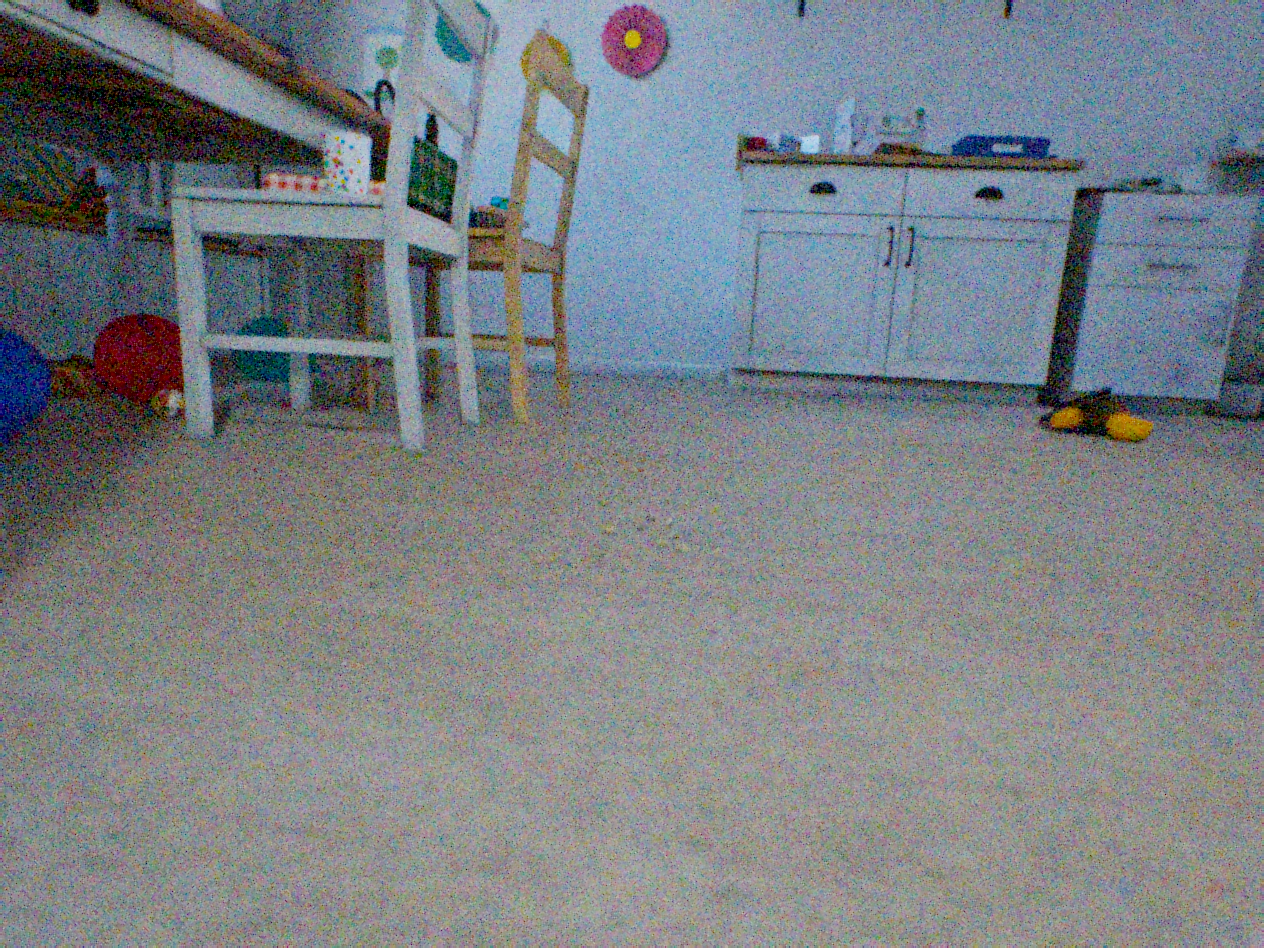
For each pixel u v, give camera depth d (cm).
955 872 37.4
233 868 35.4
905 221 280.9
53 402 180.4
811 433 191.0
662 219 332.0
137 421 159.2
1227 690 58.8
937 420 233.4
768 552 88.8
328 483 112.4
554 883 35.4
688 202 329.4
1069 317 294.6
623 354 345.4
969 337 286.8
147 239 242.0
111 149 204.7
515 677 55.3
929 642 65.2
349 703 50.6
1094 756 48.5
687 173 327.1
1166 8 294.4
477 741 46.8
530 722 49.3
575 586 74.5
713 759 46.1
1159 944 33.6
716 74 318.2
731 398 270.9
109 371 176.4
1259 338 312.8
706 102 320.7
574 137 205.3
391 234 132.1
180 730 46.4
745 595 74.4
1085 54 300.6
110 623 61.0
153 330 179.0
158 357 178.4
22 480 105.3
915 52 307.7
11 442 131.0
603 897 34.7
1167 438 216.5
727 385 327.3
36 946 30.7
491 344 181.2
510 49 326.0
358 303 184.7
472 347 176.1
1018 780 45.5
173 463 120.8
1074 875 37.6
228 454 129.9
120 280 212.3
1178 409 290.7
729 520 102.5
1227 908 35.9
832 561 86.6
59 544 79.5
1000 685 57.8
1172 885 37.3
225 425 159.6
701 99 320.7
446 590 71.8
